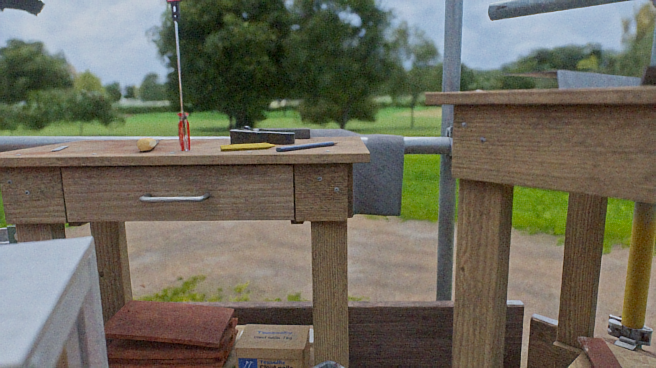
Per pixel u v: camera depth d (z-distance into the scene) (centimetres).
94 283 59.5
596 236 101.1
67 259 52.2
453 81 124.7
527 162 59.9
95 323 59.4
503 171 62.5
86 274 56.1
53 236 87.3
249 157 79.4
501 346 72.5
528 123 59.1
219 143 101.1
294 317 126.6
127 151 86.5
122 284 115.2
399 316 125.9
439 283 136.6
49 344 39.3
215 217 83.1
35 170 82.2
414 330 126.6
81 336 59.8
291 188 81.8
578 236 103.9
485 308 70.0
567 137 55.8
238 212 82.8
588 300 104.2
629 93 49.1
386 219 1260.9
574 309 106.8
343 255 86.4
